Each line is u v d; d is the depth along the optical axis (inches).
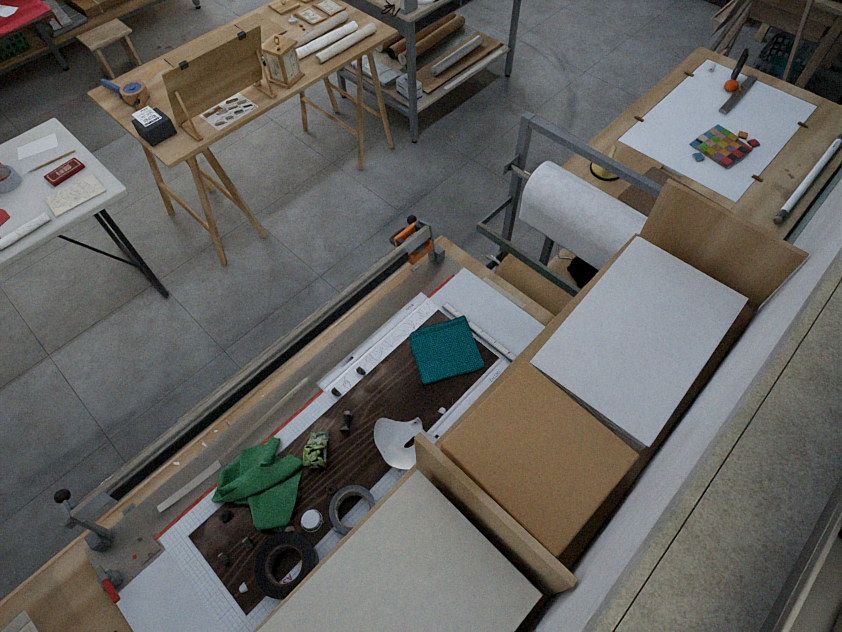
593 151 58.70
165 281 107.41
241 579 46.91
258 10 106.74
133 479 46.03
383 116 118.41
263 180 122.79
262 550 46.43
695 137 78.69
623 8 160.55
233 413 56.27
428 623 25.62
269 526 48.00
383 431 53.49
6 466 87.20
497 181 121.09
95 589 47.32
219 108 89.60
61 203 79.45
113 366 97.03
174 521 49.73
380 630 25.50
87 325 102.00
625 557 19.14
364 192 120.01
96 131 133.74
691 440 24.51
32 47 141.43
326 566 27.09
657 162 75.90
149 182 123.22
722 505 15.45
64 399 93.61
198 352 98.29
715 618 13.90
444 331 59.98
